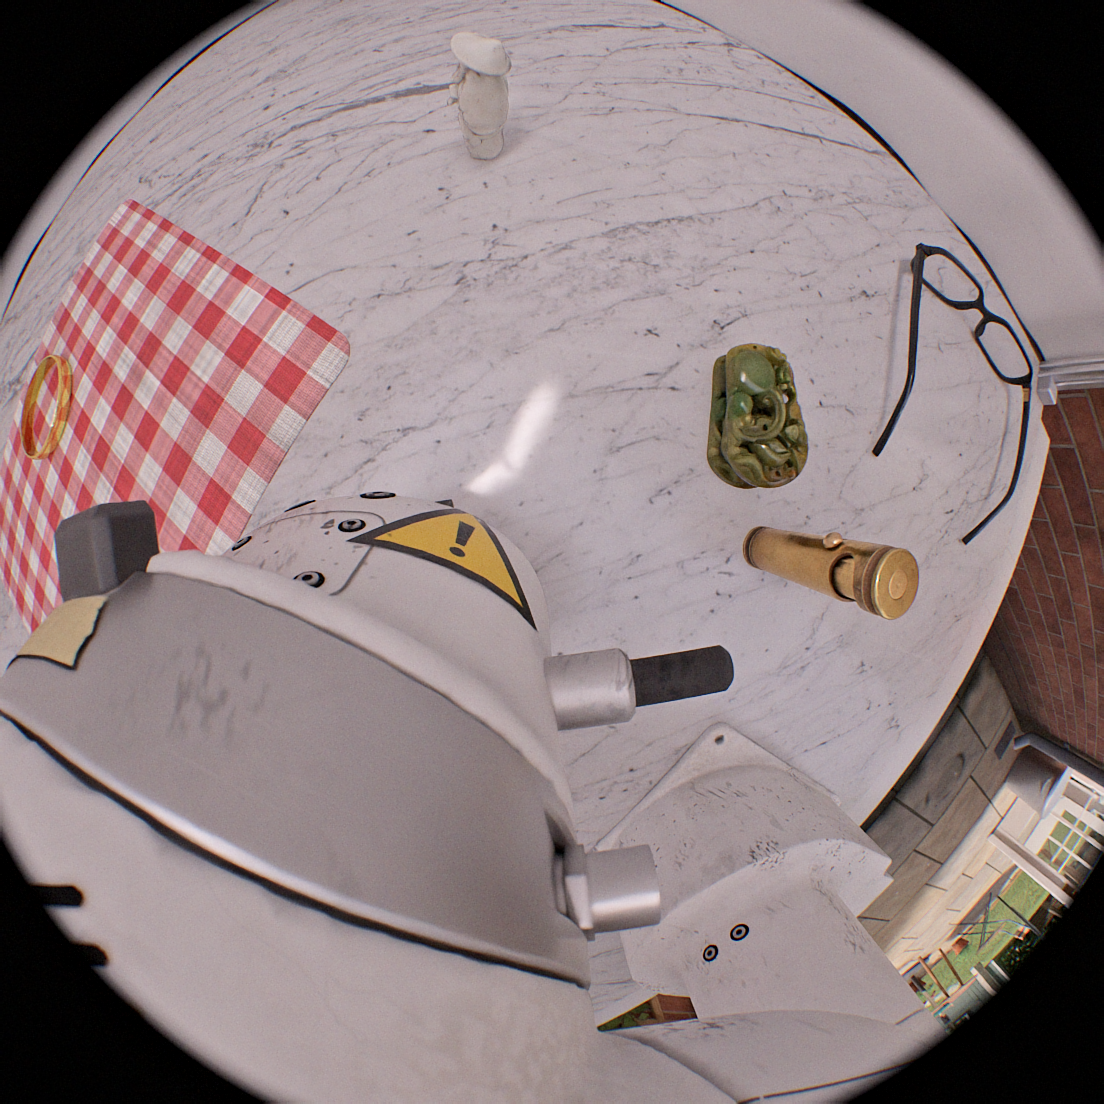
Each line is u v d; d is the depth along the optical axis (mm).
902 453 206
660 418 194
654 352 190
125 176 134
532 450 191
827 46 120
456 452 188
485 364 185
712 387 193
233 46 118
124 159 128
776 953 109
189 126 137
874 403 202
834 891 139
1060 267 123
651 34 159
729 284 188
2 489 152
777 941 114
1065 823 988
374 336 179
